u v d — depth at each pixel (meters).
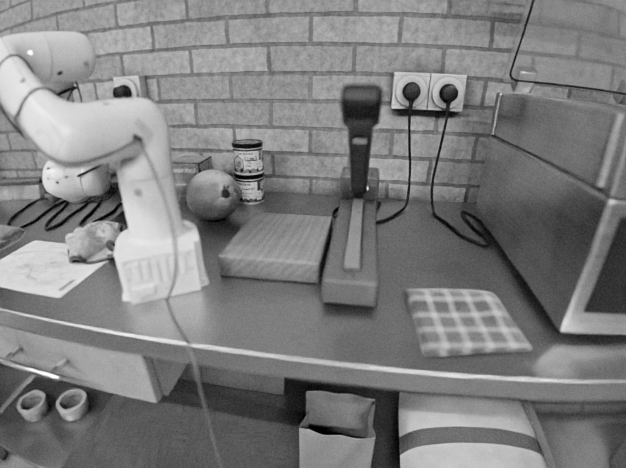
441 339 0.421
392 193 0.934
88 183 0.614
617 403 1.139
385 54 0.792
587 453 1.031
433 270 0.585
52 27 0.863
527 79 0.640
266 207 0.861
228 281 0.549
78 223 0.761
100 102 0.402
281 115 0.889
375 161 0.904
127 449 0.927
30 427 0.947
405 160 0.891
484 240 0.695
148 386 0.502
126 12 0.826
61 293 0.504
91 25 0.850
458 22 0.737
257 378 1.140
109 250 0.600
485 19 0.724
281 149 0.927
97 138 0.383
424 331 0.435
